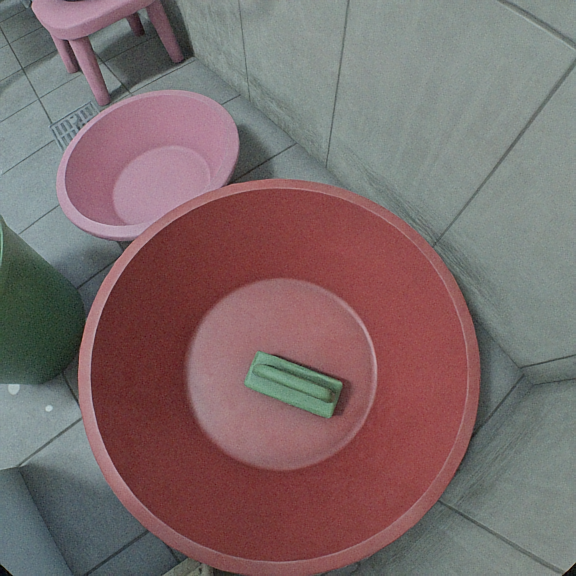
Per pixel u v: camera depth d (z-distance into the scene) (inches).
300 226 18.86
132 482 12.42
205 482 14.93
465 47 10.73
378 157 19.36
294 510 14.13
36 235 23.13
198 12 24.32
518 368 19.53
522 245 14.27
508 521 10.94
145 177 24.77
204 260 18.97
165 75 29.66
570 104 9.00
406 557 13.55
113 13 22.33
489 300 18.59
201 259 18.83
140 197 24.08
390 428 16.47
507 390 19.04
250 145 25.98
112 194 24.11
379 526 11.80
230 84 28.63
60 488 16.77
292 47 18.72
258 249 19.93
